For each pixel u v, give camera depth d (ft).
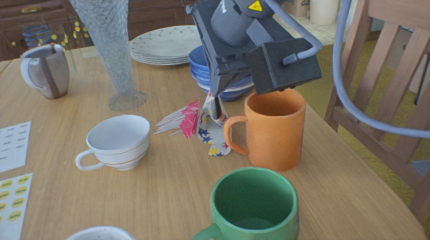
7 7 5.449
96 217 1.319
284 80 0.989
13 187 1.512
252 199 1.187
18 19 5.564
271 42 0.993
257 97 1.495
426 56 6.126
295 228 0.951
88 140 1.476
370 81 2.656
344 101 0.872
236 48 1.243
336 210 1.245
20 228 1.293
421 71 6.327
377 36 9.322
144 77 2.490
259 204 1.191
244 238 0.895
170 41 2.982
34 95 2.380
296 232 0.966
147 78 2.470
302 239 1.149
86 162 1.638
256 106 1.517
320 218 1.220
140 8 6.108
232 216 1.192
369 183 1.349
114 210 1.343
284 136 1.331
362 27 2.697
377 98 6.581
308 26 10.968
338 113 3.017
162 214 1.303
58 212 1.358
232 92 1.917
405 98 6.487
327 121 3.186
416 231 1.129
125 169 1.550
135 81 2.440
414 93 6.624
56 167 1.623
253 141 1.410
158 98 2.171
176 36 3.069
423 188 2.153
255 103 1.504
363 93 2.729
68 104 2.206
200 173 1.491
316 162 1.490
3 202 1.430
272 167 1.429
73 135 1.865
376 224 1.171
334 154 1.527
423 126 2.178
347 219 1.204
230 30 1.161
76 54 3.088
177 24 6.427
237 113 1.918
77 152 1.718
